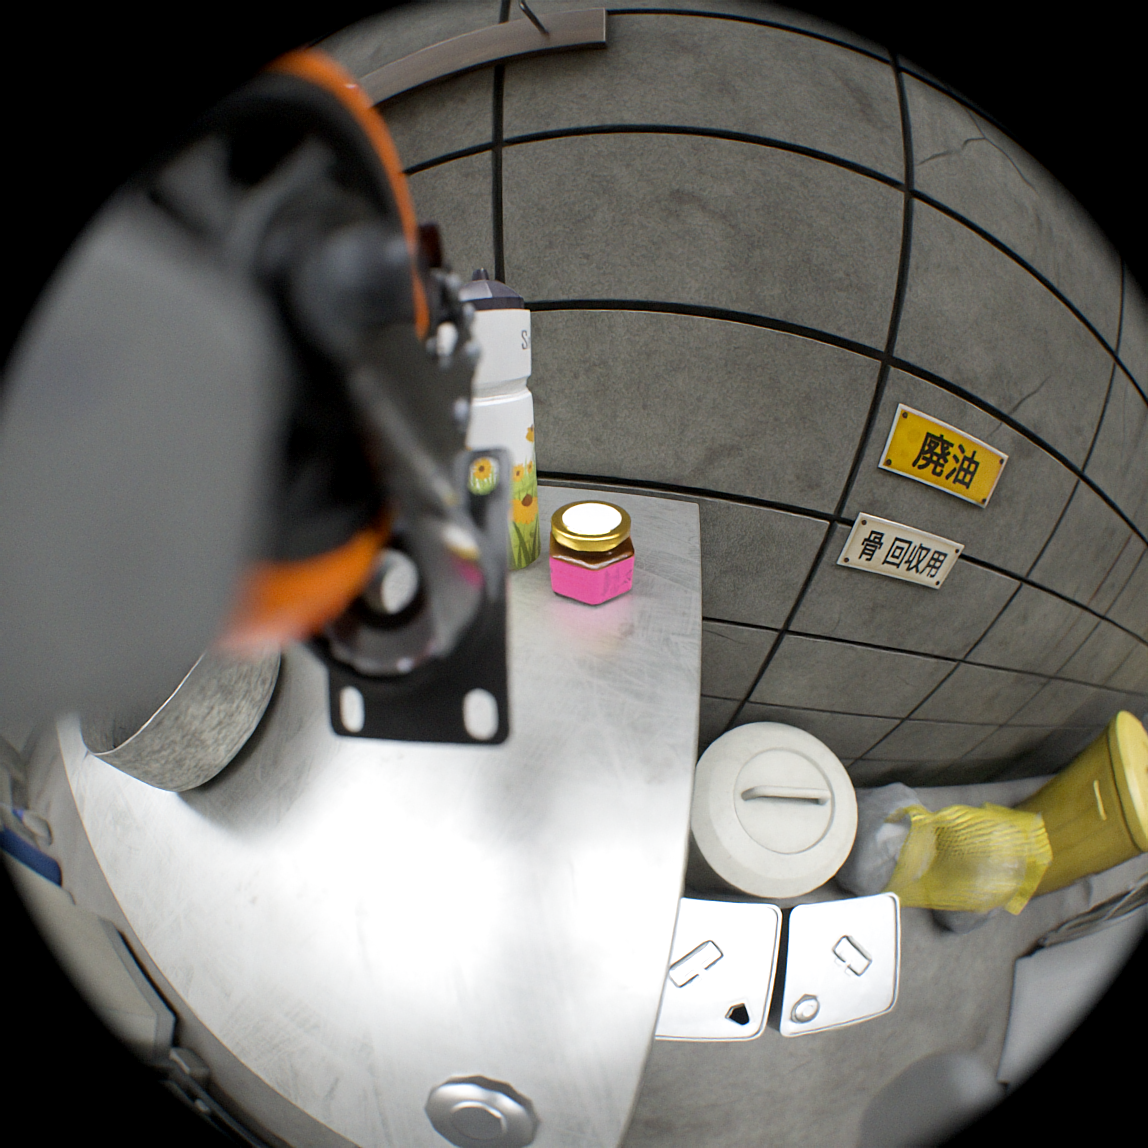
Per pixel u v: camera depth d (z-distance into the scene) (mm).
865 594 432
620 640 241
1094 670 329
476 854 144
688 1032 292
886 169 88
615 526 239
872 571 402
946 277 144
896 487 322
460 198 201
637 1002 96
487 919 122
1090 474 164
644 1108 294
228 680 141
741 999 323
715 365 298
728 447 355
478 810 160
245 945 81
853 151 89
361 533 53
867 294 199
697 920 428
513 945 114
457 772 174
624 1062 74
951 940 434
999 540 302
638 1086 65
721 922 422
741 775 564
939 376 221
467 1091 55
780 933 415
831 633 495
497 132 145
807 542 407
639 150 152
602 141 149
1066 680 391
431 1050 71
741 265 221
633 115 121
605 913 127
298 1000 70
